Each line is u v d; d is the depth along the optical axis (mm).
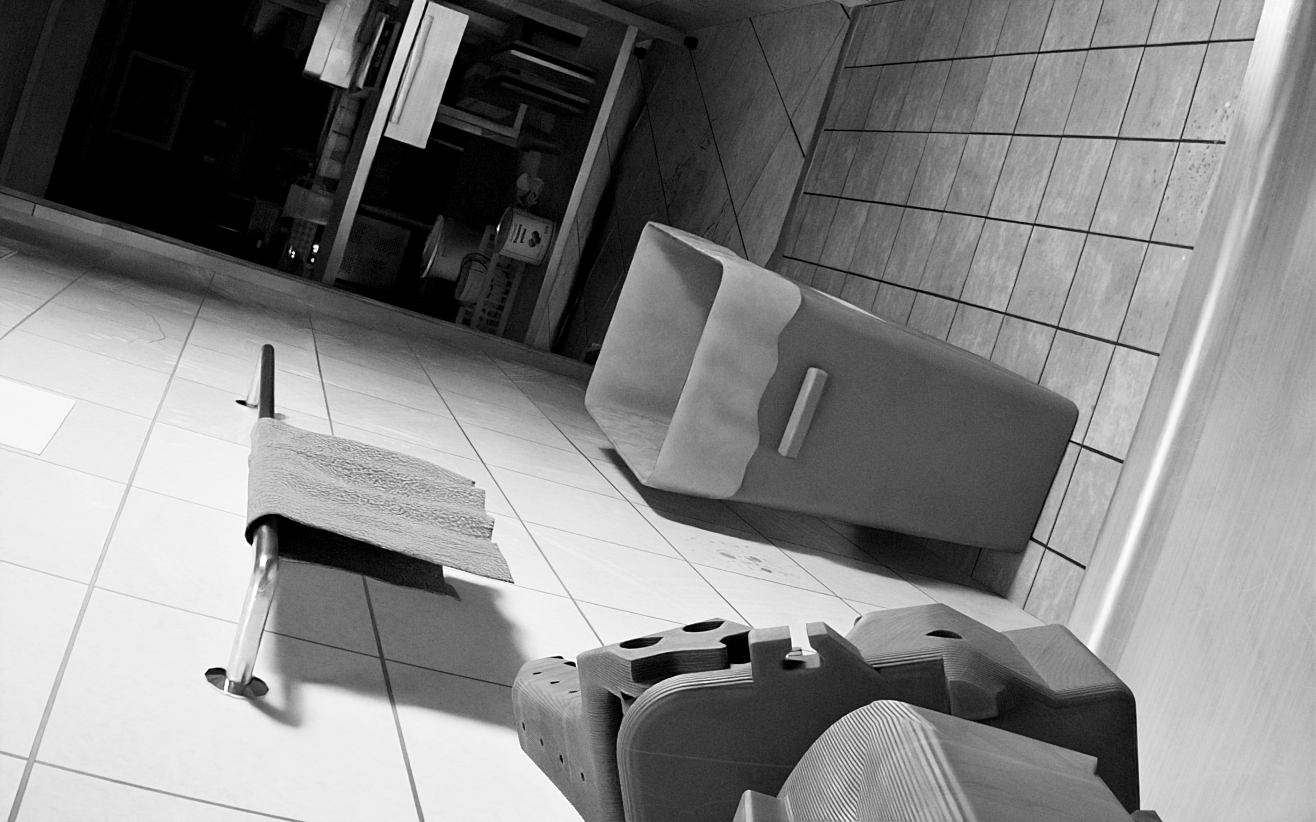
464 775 718
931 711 120
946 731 115
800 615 1376
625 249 4205
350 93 4313
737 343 1624
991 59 2370
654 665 166
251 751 651
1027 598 1833
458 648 927
